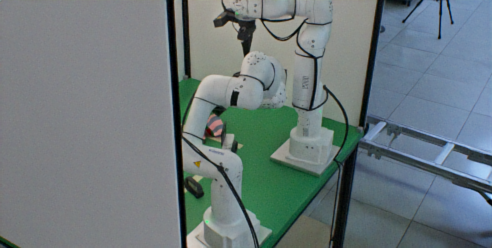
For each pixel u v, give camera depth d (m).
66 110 1.060
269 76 1.443
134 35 0.864
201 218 1.579
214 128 1.987
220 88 1.392
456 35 4.953
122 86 0.936
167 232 1.058
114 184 1.084
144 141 0.971
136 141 0.983
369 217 2.726
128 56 0.894
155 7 0.813
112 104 0.973
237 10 1.592
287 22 2.008
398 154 2.744
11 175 1.307
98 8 0.882
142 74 0.895
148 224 1.082
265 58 1.410
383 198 2.862
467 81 4.113
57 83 1.036
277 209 1.619
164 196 1.011
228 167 1.326
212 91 1.398
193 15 2.236
